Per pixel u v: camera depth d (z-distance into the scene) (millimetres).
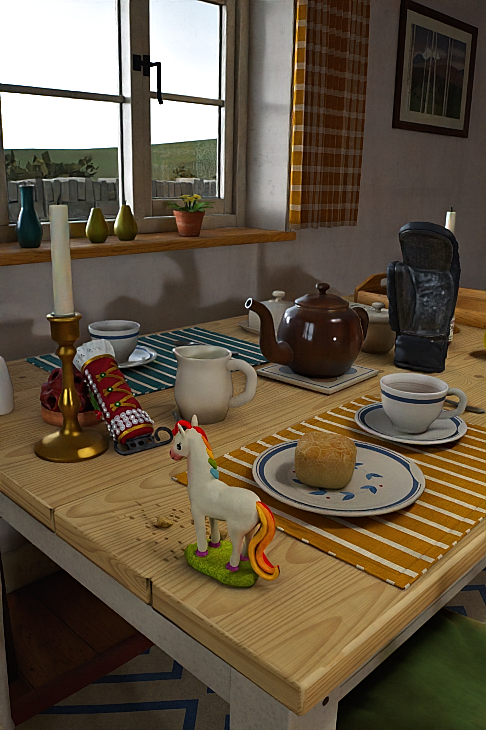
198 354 898
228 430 846
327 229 2354
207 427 855
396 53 2420
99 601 1676
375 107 2399
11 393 885
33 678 1407
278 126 2130
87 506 646
